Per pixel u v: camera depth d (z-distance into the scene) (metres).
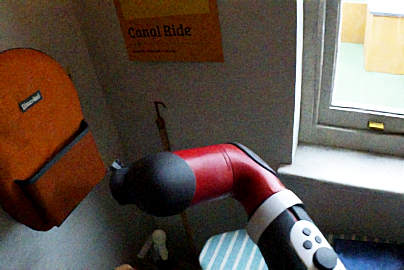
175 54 0.748
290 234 0.341
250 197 0.406
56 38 0.772
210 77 0.754
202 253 0.845
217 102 0.794
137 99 0.925
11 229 0.703
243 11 0.610
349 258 0.739
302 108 0.814
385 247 0.737
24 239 0.744
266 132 0.783
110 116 1.034
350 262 0.728
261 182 0.403
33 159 0.557
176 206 0.376
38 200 0.555
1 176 0.501
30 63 0.517
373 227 0.817
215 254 0.835
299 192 0.865
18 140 0.517
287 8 0.565
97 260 1.050
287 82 0.667
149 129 0.989
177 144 0.973
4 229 0.683
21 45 0.674
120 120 1.031
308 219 0.361
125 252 1.216
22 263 0.739
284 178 0.802
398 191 0.662
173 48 0.741
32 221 0.593
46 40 0.742
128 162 1.166
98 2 0.757
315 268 0.307
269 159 0.837
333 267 0.300
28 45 0.693
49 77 0.559
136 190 0.381
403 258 0.694
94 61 0.905
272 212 0.366
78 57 0.858
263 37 0.627
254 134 0.805
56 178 0.584
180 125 0.911
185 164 0.388
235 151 0.433
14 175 0.522
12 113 0.489
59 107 0.590
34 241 0.778
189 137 0.927
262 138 0.801
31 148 0.545
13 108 0.489
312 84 0.757
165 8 0.682
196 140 0.921
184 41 0.715
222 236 0.884
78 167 0.641
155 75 0.831
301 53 0.693
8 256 0.695
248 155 0.431
